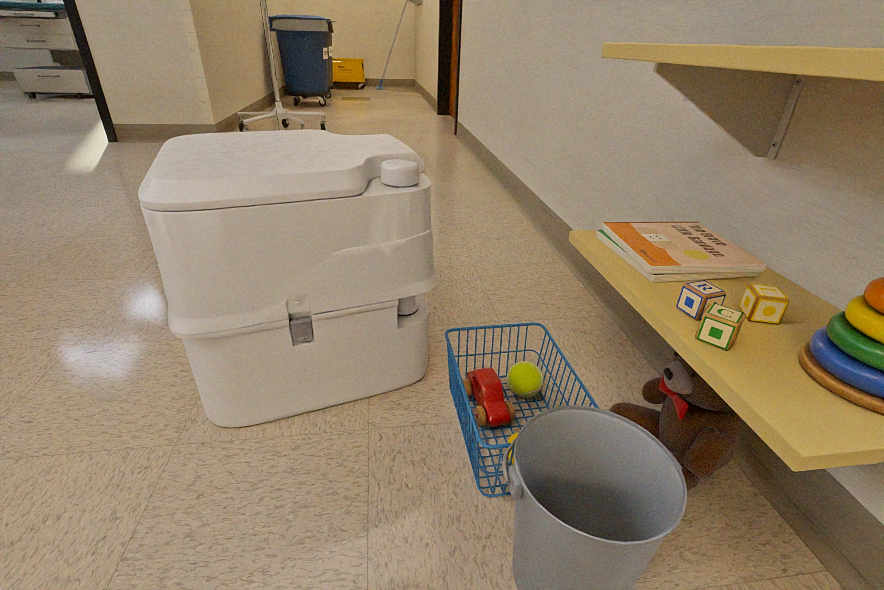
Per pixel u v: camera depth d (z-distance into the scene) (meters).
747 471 0.703
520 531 0.490
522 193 1.758
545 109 1.494
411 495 0.654
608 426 0.535
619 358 0.954
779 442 0.375
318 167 0.641
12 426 0.747
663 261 0.605
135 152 2.442
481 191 1.983
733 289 0.596
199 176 0.584
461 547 0.589
